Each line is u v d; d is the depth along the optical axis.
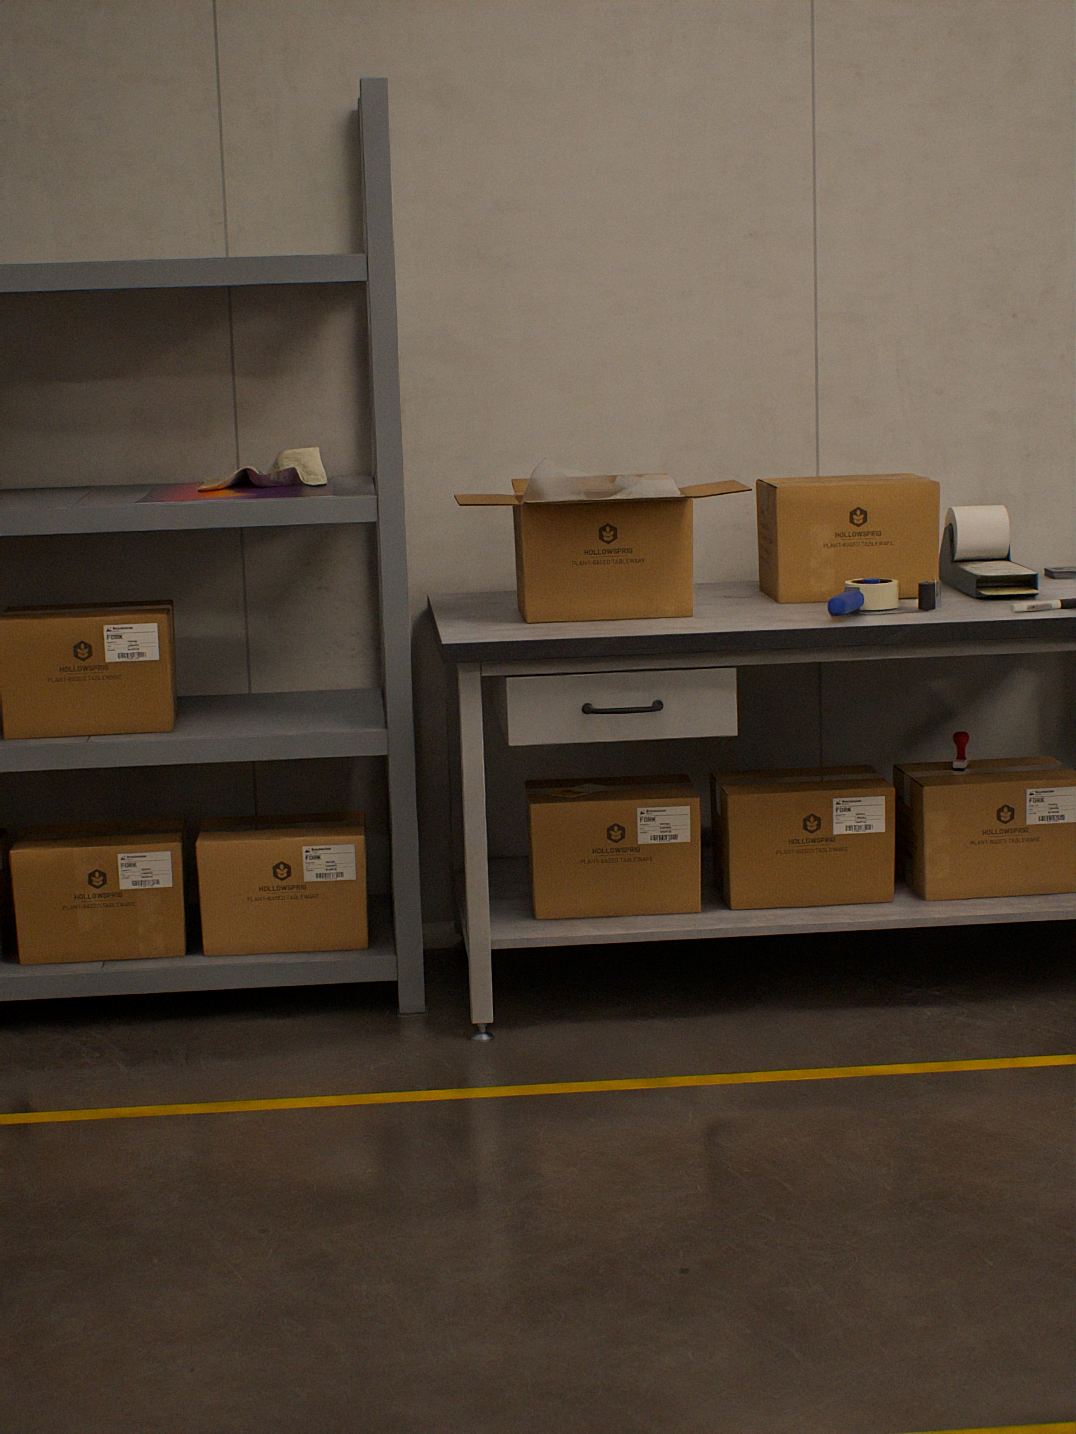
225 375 5.001
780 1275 3.439
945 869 4.700
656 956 5.078
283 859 4.706
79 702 4.635
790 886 4.685
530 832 4.651
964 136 5.040
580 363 5.055
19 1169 3.952
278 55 4.903
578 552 4.582
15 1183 3.890
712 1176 3.826
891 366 5.108
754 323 5.070
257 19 4.888
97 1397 3.125
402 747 4.630
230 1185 3.852
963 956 5.007
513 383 5.051
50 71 4.873
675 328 5.059
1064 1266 3.439
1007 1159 3.859
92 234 4.933
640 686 4.456
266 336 4.994
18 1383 3.173
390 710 4.616
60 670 4.620
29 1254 3.600
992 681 5.240
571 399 5.066
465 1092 4.259
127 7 4.864
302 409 5.025
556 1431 2.993
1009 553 4.941
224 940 4.728
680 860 4.653
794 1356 3.180
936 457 5.148
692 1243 3.563
